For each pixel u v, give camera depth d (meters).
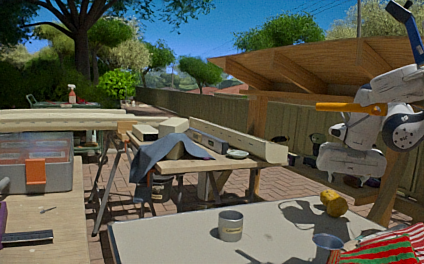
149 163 1.134
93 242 1.948
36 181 0.509
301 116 4.871
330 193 0.985
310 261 0.683
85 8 6.862
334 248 0.636
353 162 0.837
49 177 0.528
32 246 0.352
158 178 2.843
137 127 1.609
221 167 1.129
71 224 0.428
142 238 0.742
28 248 0.345
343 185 1.528
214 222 0.855
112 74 14.670
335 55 1.419
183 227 0.814
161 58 28.441
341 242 0.618
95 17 7.416
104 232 2.100
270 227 0.847
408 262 0.535
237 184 3.339
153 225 0.814
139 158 1.379
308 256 0.704
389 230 0.710
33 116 1.937
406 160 1.361
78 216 0.456
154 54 27.557
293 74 1.777
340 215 0.920
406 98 0.431
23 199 0.494
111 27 15.148
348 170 0.849
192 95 9.418
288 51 1.624
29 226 0.403
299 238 0.792
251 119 2.764
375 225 0.887
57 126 1.790
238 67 2.295
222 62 2.441
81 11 6.880
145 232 0.773
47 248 0.355
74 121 1.826
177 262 0.651
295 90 2.214
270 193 3.118
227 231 0.744
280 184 3.448
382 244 0.604
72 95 3.759
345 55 1.368
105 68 22.253
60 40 14.236
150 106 13.815
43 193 0.533
